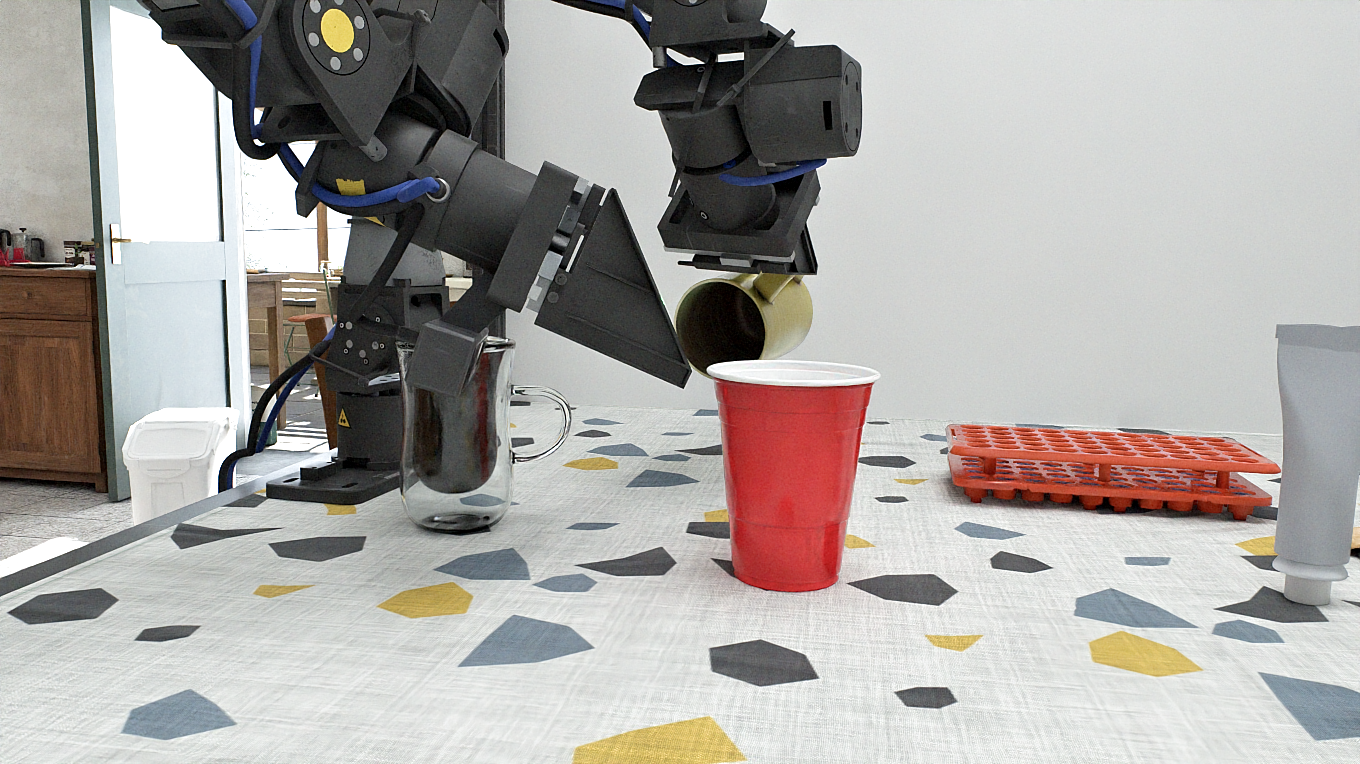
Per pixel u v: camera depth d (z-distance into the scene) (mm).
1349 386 539
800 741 386
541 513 705
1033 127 1075
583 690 426
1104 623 516
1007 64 1071
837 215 1118
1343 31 1019
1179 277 1073
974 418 1124
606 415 1115
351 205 503
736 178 671
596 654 464
